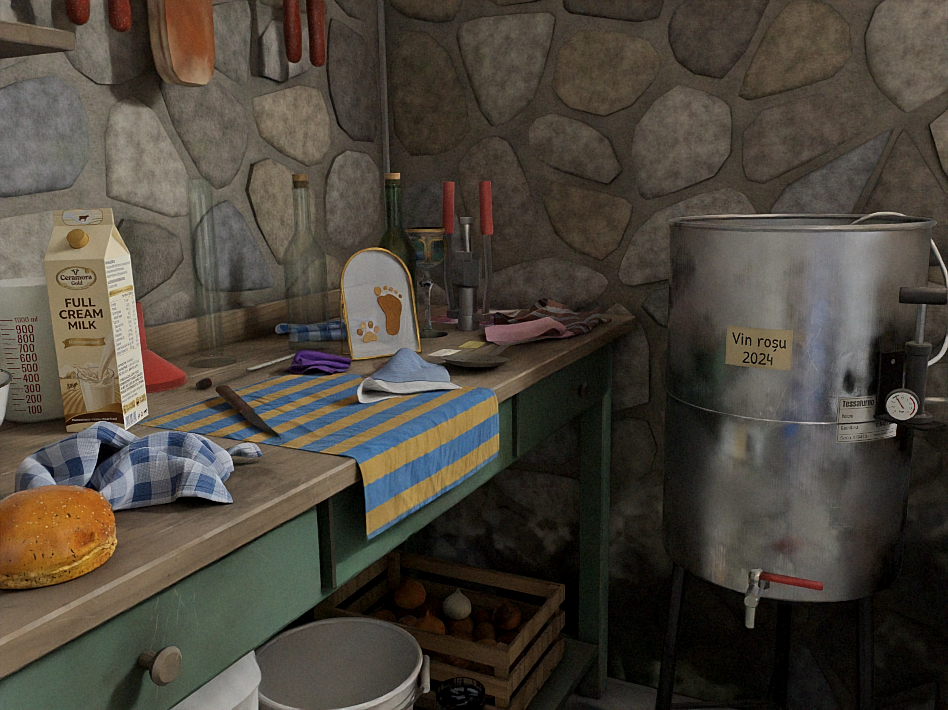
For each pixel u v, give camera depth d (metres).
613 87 1.798
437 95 1.983
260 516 0.791
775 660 1.763
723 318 1.311
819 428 1.276
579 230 1.888
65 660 0.641
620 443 1.936
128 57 1.377
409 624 1.859
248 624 0.825
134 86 1.403
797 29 1.624
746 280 1.275
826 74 1.617
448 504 1.182
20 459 0.942
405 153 2.056
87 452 0.797
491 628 1.835
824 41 1.607
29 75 1.237
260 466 0.906
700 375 1.361
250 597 0.824
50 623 0.599
